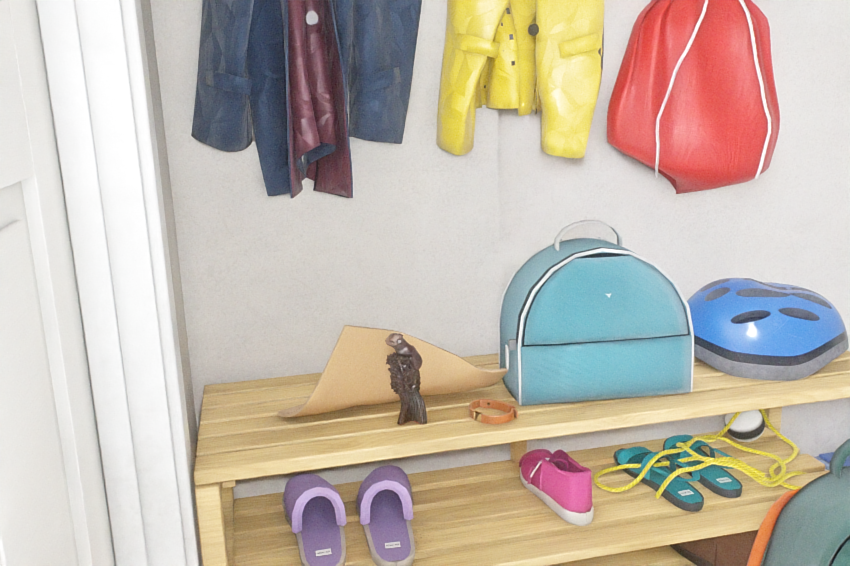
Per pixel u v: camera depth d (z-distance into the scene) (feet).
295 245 4.169
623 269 3.691
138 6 2.795
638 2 4.306
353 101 3.868
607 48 4.324
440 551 3.779
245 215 4.073
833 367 4.115
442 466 4.672
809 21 4.570
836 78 4.695
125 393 2.924
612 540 3.791
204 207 4.017
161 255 2.904
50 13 2.584
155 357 2.955
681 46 4.004
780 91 4.629
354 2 3.736
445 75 3.878
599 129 4.420
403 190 4.238
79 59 2.634
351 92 3.882
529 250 4.488
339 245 4.224
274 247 4.146
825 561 3.220
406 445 3.382
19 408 2.110
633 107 4.099
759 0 4.468
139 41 2.736
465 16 3.733
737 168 4.139
